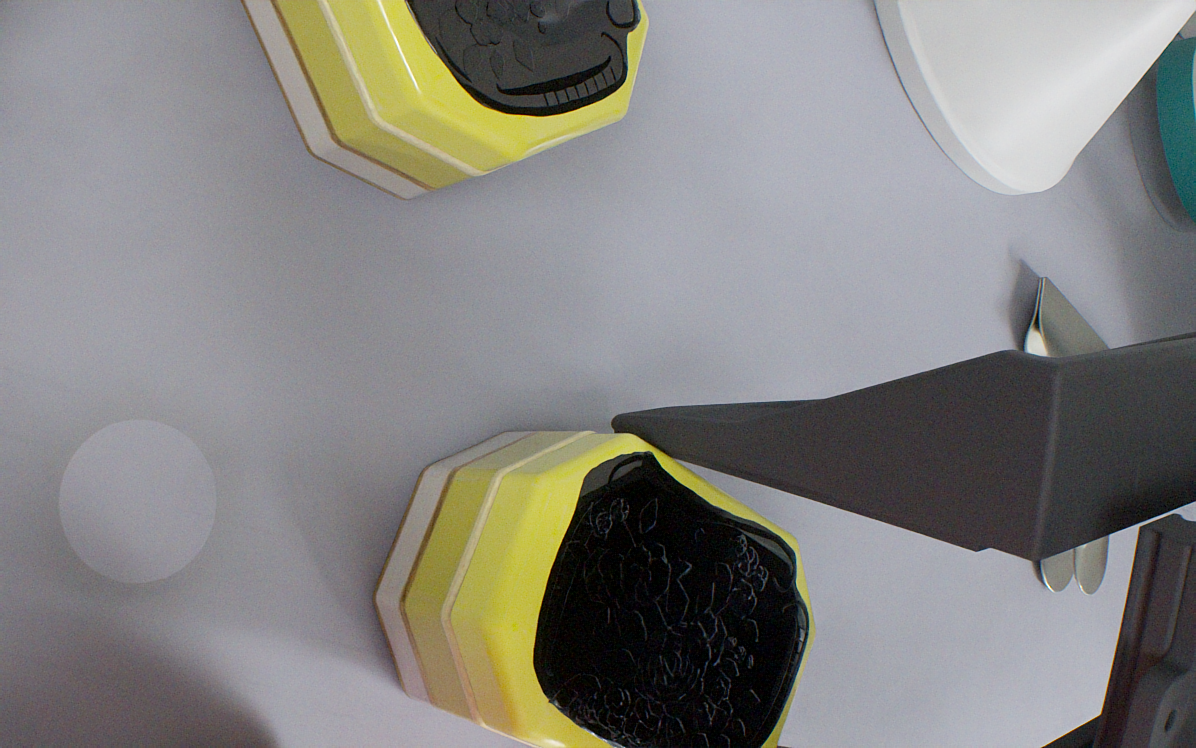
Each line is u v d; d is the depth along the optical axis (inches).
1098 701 10.90
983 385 4.25
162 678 6.48
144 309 6.30
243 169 6.48
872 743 9.08
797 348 8.37
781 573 6.60
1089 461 4.11
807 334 8.42
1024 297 9.76
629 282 7.65
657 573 6.17
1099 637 10.79
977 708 9.77
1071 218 10.15
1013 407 4.12
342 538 6.88
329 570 6.86
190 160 6.35
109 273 6.21
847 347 8.63
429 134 5.79
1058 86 8.20
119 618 6.36
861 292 8.68
